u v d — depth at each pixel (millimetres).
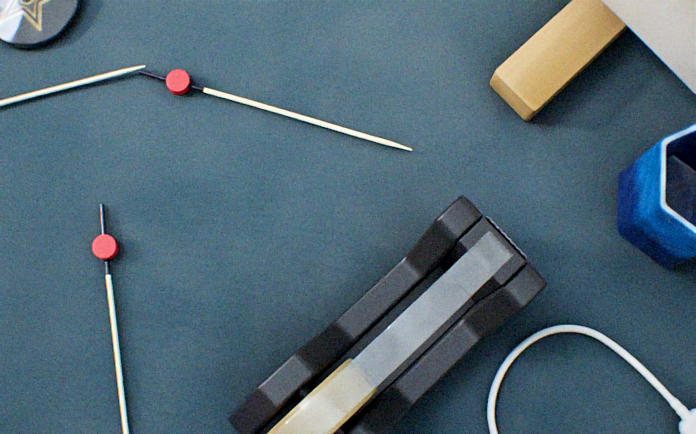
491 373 432
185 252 441
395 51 468
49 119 454
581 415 428
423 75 466
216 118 457
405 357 424
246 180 450
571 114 464
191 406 424
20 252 438
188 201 446
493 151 458
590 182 456
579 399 430
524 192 453
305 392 384
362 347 424
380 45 469
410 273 424
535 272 378
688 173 452
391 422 388
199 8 470
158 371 427
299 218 446
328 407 361
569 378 432
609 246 448
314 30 470
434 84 465
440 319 428
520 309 376
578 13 457
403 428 425
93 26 466
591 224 451
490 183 454
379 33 470
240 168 451
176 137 454
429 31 471
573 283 443
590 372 433
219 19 469
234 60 464
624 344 437
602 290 443
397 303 430
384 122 459
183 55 464
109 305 433
